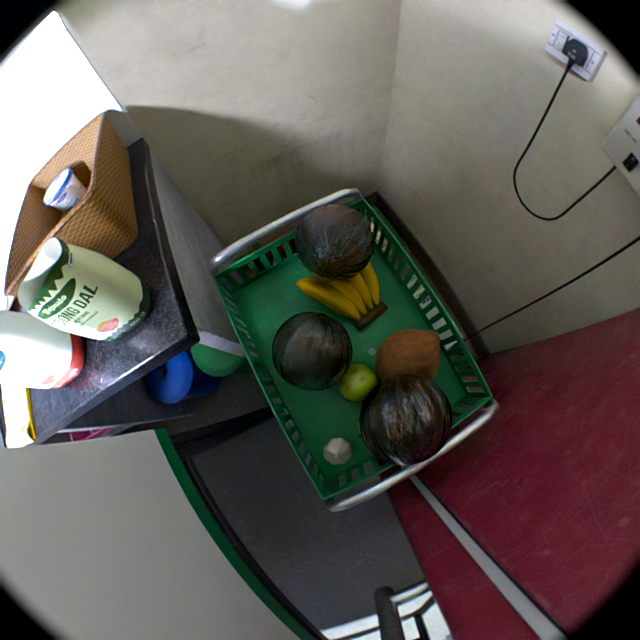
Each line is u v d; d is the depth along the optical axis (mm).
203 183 703
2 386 327
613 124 141
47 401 309
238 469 1033
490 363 694
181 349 330
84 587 67
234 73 424
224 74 415
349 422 409
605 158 202
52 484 108
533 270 558
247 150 673
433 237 978
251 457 1042
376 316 433
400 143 804
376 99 661
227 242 1029
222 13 260
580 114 196
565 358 340
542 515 121
